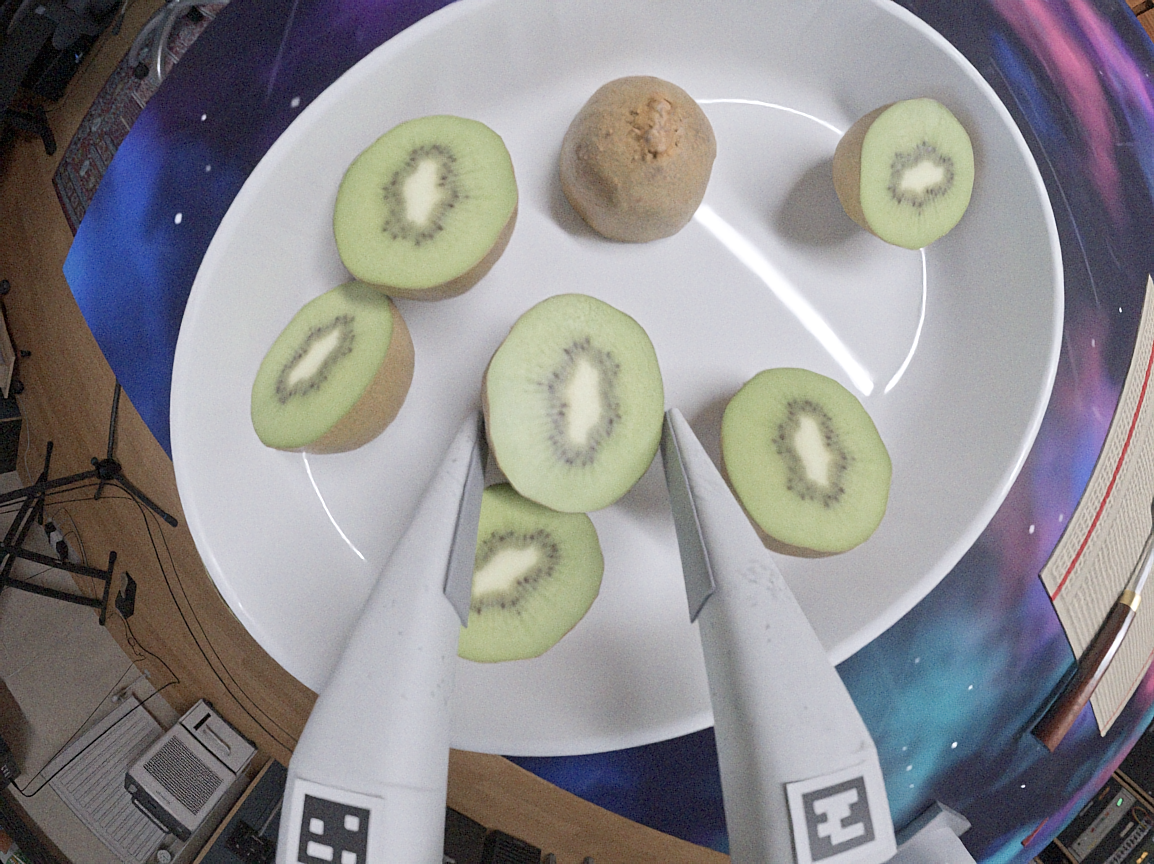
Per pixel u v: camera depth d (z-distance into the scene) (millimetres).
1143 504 179
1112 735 241
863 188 104
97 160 799
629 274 143
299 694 1070
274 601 116
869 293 142
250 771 1154
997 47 135
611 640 147
